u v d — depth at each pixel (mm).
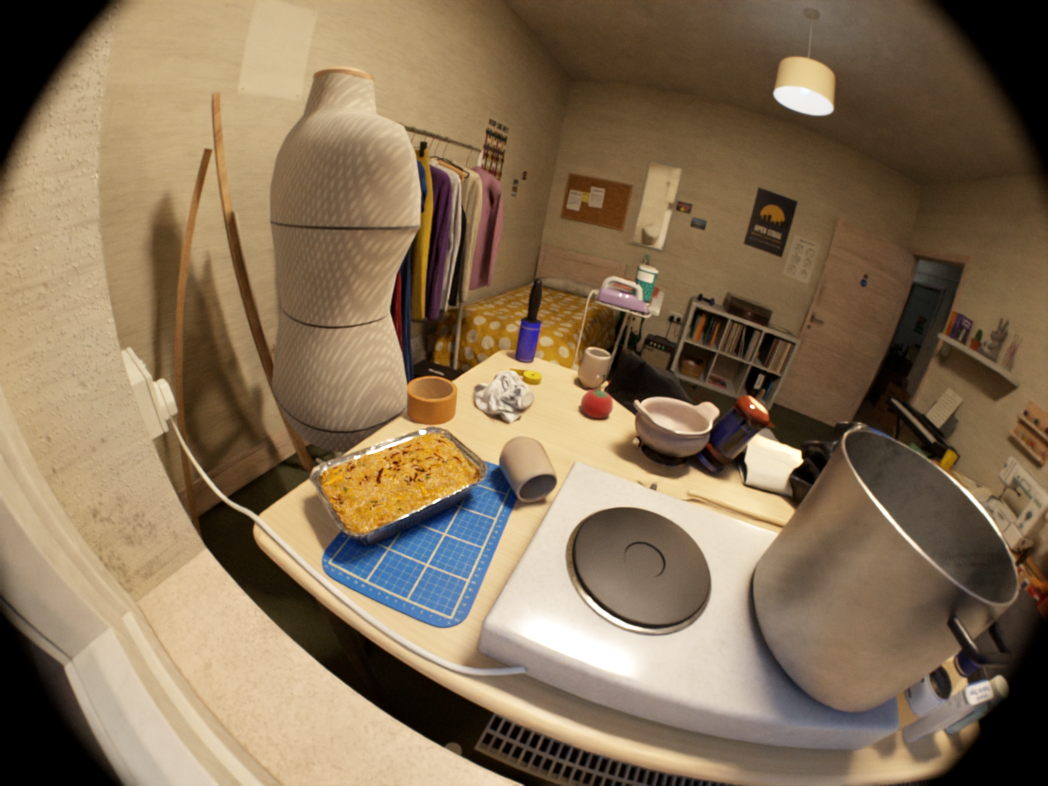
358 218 469
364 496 383
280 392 631
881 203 2209
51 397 143
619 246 3554
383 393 642
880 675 141
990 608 83
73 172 108
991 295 1119
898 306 2409
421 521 421
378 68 1220
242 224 1038
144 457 252
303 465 1541
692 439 554
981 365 1214
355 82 422
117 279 661
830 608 191
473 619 327
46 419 139
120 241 628
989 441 1047
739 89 2134
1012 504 743
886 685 138
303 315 550
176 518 298
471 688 263
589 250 3698
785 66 1035
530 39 2086
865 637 157
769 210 2786
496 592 360
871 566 167
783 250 2873
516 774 331
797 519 276
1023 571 442
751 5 1027
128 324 744
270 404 1451
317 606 1023
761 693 207
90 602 128
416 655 281
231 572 1010
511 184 2799
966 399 1333
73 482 170
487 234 1773
